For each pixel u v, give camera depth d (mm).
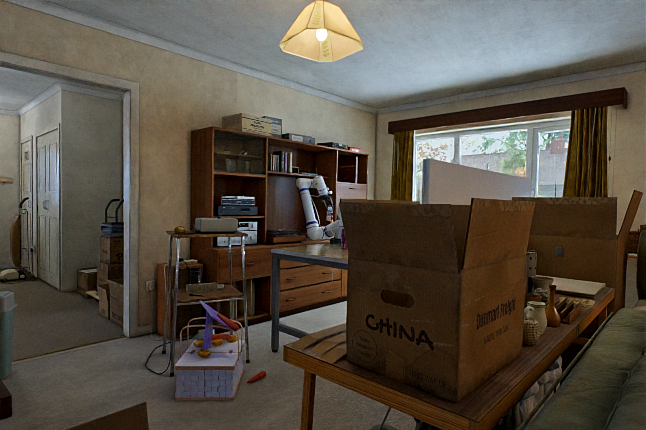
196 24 3041
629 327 1170
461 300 809
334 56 2433
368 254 957
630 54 3446
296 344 1128
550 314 1356
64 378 2517
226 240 3537
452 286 815
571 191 3883
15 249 5455
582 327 1458
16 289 4911
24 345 3062
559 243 2270
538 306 1270
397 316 907
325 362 1019
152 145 3358
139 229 3307
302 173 4324
